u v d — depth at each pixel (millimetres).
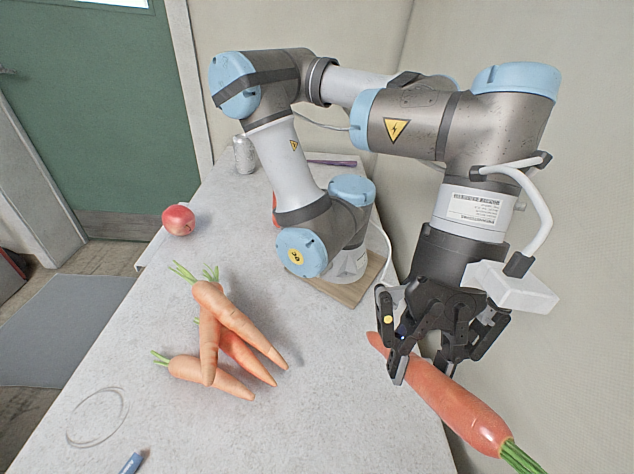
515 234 391
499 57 451
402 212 840
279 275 602
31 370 1191
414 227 743
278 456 360
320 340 490
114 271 1653
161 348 458
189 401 401
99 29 1128
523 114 209
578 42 320
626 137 265
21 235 1474
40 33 1140
